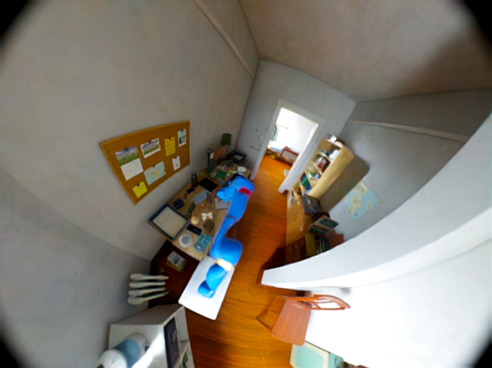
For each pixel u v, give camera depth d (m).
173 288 0.795
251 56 0.929
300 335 0.426
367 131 0.865
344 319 0.353
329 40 0.350
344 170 1.277
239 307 0.846
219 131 1.435
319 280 0.414
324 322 0.470
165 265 0.957
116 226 0.407
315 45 0.488
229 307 0.823
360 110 0.985
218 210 1.069
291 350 0.445
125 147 0.359
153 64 0.248
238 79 1.067
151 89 0.334
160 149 0.626
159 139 0.576
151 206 0.732
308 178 1.954
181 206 0.950
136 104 0.310
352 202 0.969
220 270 0.347
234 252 0.316
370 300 0.292
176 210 0.860
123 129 0.311
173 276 0.901
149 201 0.695
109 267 0.291
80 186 0.177
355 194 0.954
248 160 2.471
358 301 0.366
